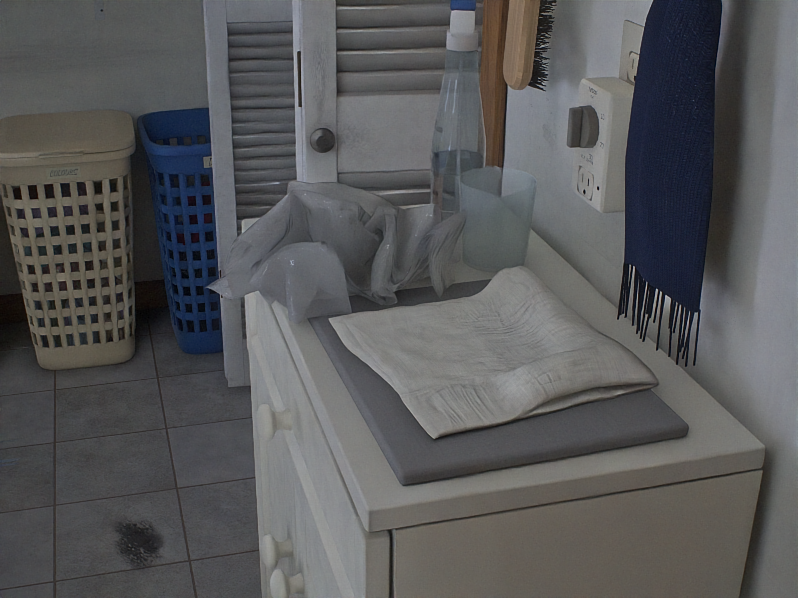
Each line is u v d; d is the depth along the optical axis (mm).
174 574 2063
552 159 1199
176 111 2886
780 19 778
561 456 796
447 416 814
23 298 2716
